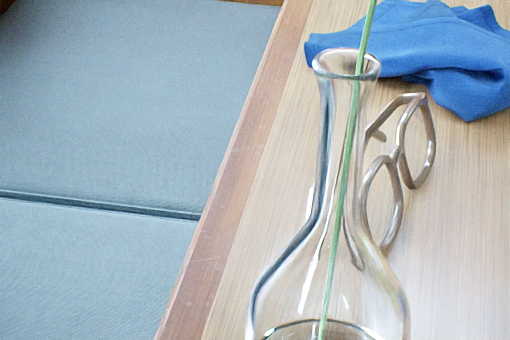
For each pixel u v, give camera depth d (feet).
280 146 2.196
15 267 3.381
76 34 4.699
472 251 1.924
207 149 3.979
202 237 1.943
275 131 2.244
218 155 3.956
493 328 1.756
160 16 4.894
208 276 1.852
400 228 1.975
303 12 2.725
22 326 3.137
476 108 2.262
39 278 3.334
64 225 3.602
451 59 2.294
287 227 1.969
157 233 3.579
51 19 4.839
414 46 2.445
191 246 1.925
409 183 2.026
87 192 3.774
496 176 2.125
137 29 4.758
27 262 3.406
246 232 1.954
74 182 3.815
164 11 4.950
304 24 2.669
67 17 4.849
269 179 2.097
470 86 2.267
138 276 3.358
